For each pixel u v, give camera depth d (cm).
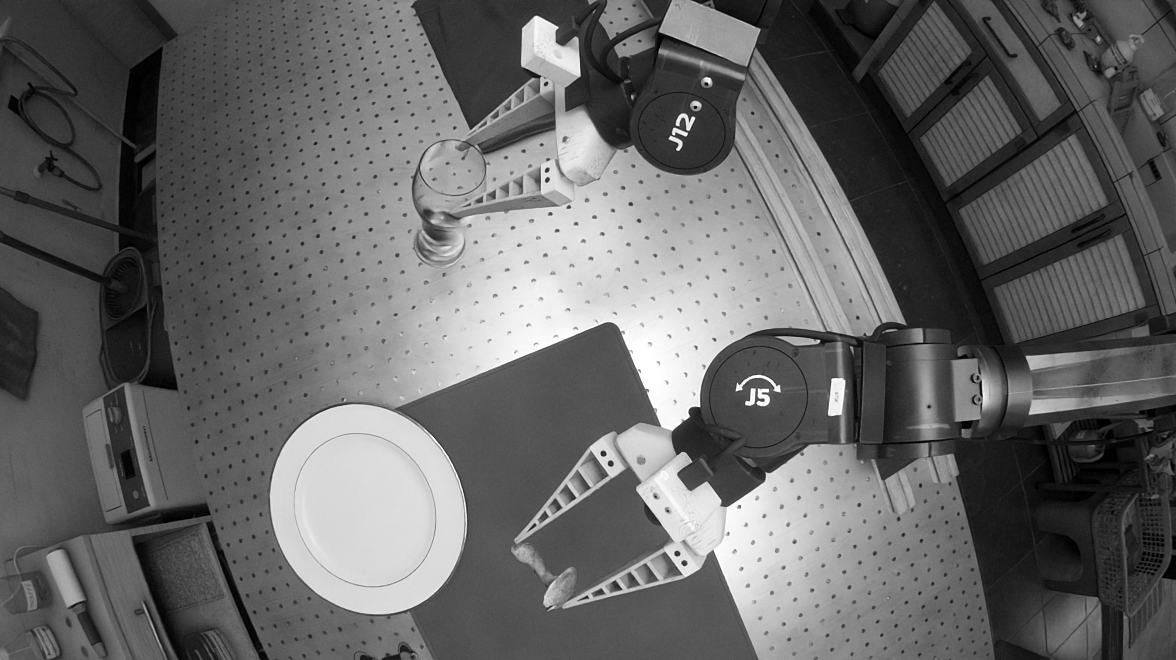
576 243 66.8
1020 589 137.1
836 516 61.0
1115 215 84.7
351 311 64.6
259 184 67.8
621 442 34.1
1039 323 124.9
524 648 57.2
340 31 73.2
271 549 58.4
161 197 67.4
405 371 63.4
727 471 29.9
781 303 66.0
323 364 63.2
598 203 67.9
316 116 70.0
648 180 68.7
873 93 166.9
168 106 70.8
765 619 58.4
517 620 57.9
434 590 56.3
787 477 61.9
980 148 126.5
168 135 69.6
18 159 90.5
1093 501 118.9
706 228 67.6
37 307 96.4
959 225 148.3
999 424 23.8
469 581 58.7
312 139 69.2
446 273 65.7
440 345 64.0
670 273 66.4
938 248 160.0
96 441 90.4
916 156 159.5
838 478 61.9
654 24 25.3
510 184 39.1
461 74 70.5
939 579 59.2
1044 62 88.7
